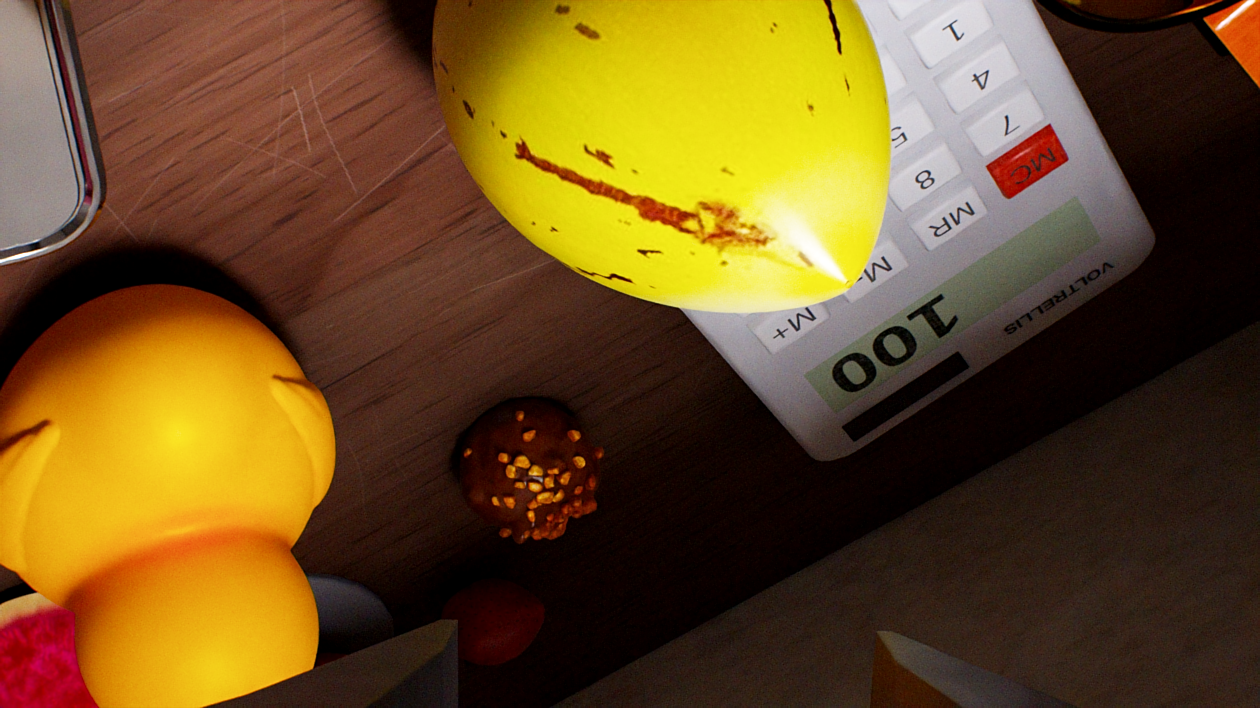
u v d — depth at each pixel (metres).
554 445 0.511
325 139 0.438
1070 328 0.588
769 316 0.504
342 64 0.426
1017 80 0.481
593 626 0.606
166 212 0.436
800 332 0.511
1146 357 0.613
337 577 0.544
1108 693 0.584
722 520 0.592
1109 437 0.623
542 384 0.520
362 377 0.494
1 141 0.363
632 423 0.545
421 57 0.432
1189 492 0.606
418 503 0.536
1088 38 0.504
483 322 0.496
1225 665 0.578
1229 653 0.579
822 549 0.622
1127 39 0.510
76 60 0.357
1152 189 0.556
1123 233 0.532
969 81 0.472
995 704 0.171
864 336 0.524
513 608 0.548
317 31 0.417
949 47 0.463
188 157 0.428
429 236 0.469
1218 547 0.595
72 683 0.493
